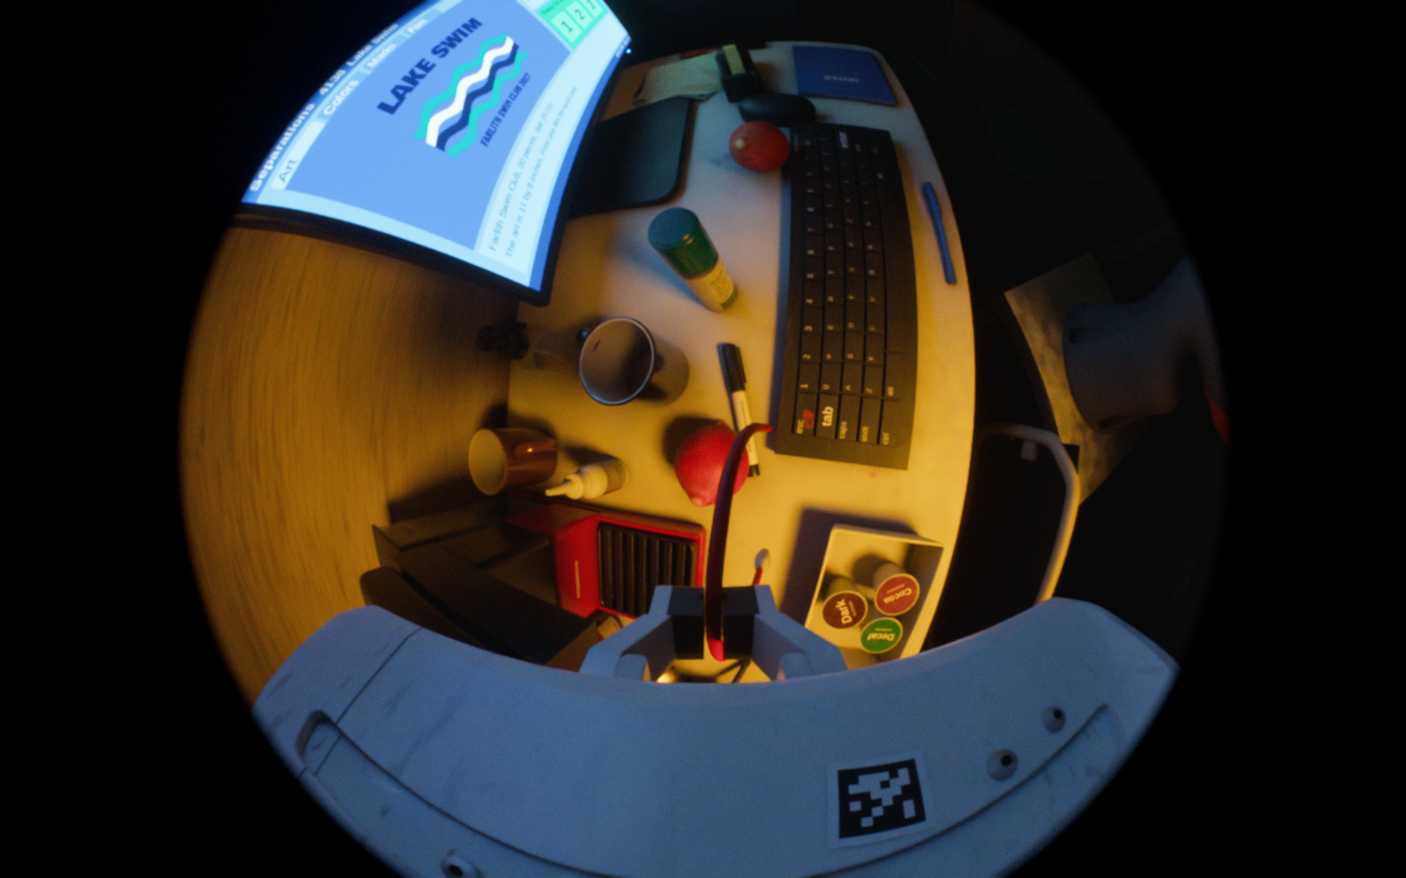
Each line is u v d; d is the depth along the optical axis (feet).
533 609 0.563
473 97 0.364
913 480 0.971
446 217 0.514
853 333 0.931
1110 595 1.882
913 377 0.897
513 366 1.410
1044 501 0.901
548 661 0.424
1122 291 1.530
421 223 0.452
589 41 0.564
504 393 1.490
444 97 0.282
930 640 1.545
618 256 1.217
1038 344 1.030
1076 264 0.823
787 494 1.097
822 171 0.894
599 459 1.294
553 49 0.460
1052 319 0.973
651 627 0.240
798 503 1.089
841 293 0.929
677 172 1.067
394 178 0.316
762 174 1.022
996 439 1.270
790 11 0.596
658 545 1.111
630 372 1.205
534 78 0.498
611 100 1.185
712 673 1.227
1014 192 1.744
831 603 0.926
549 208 0.855
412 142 0.299
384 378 0.830
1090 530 2.186
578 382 1.301
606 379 1.057
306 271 0.361
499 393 1.457
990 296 2.585
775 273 1.052
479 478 1.143
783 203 1.015
